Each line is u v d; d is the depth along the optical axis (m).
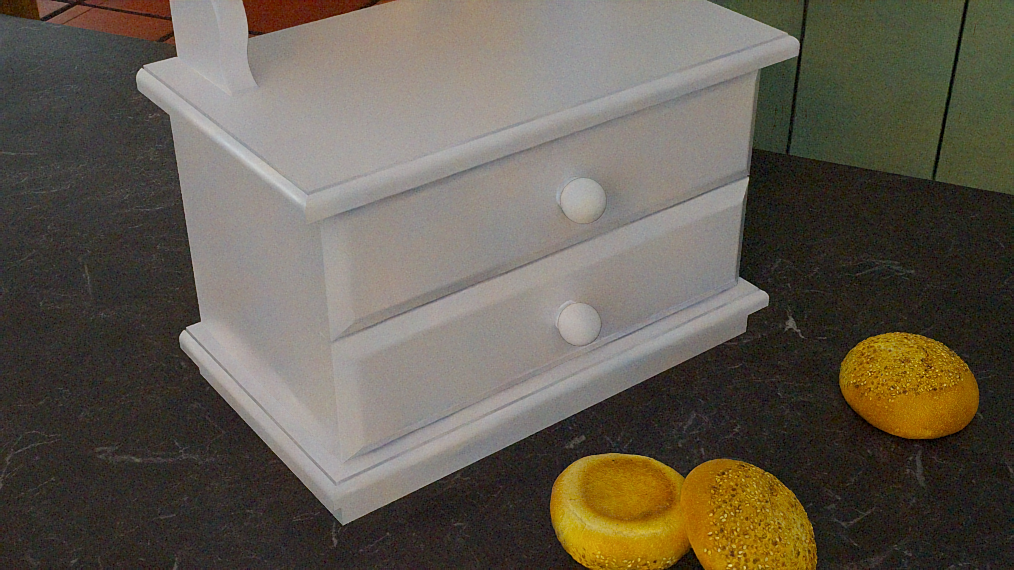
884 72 1.137
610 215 0.689
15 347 0.799
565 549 0.630
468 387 0.680
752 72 0.711
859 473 0.700
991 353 0.791
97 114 1.073
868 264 0.876
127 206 0.945
